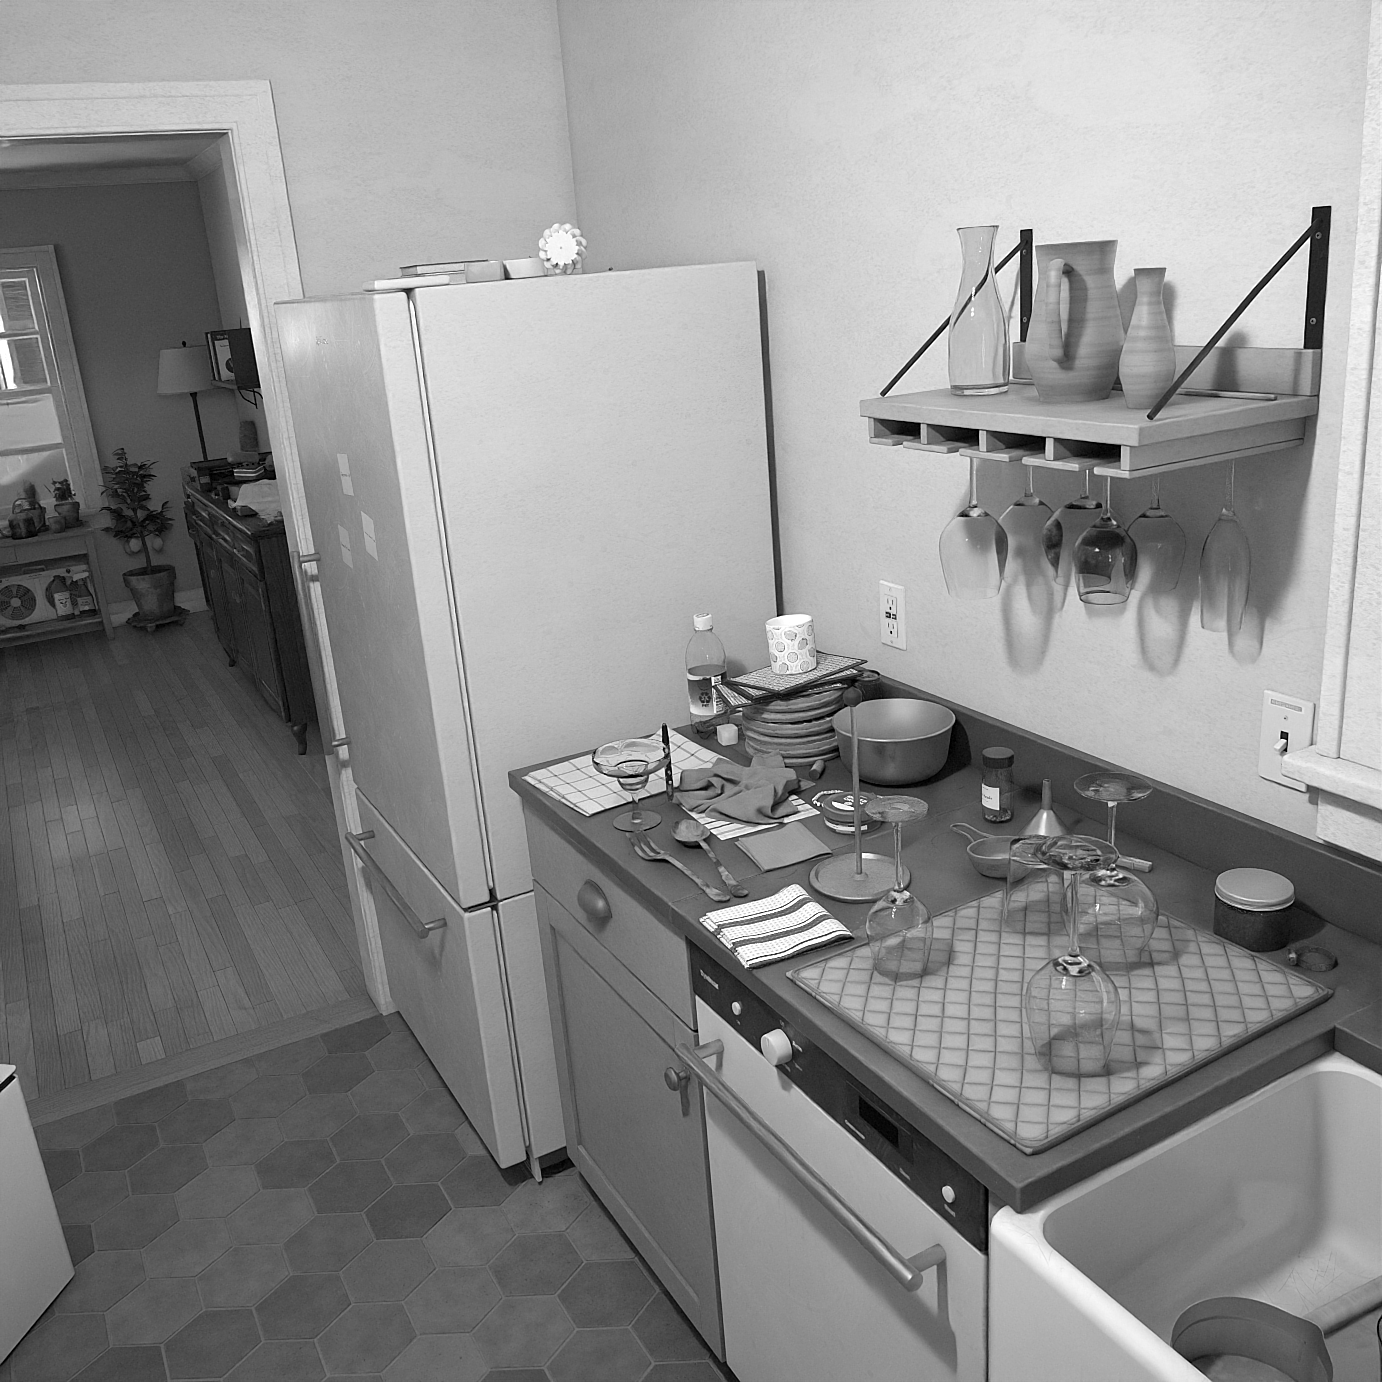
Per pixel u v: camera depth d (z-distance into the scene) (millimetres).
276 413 2760
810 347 2271
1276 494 1505
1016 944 1543
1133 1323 1040
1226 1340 1255
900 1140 1359
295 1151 2728
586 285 2150
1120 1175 1221
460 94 2784
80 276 6864
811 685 2117
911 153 1931
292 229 2668
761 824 1937
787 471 2424
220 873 4082
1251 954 1478
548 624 2266
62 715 5810
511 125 2853
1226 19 1425
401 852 2664
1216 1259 1334
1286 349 1434
